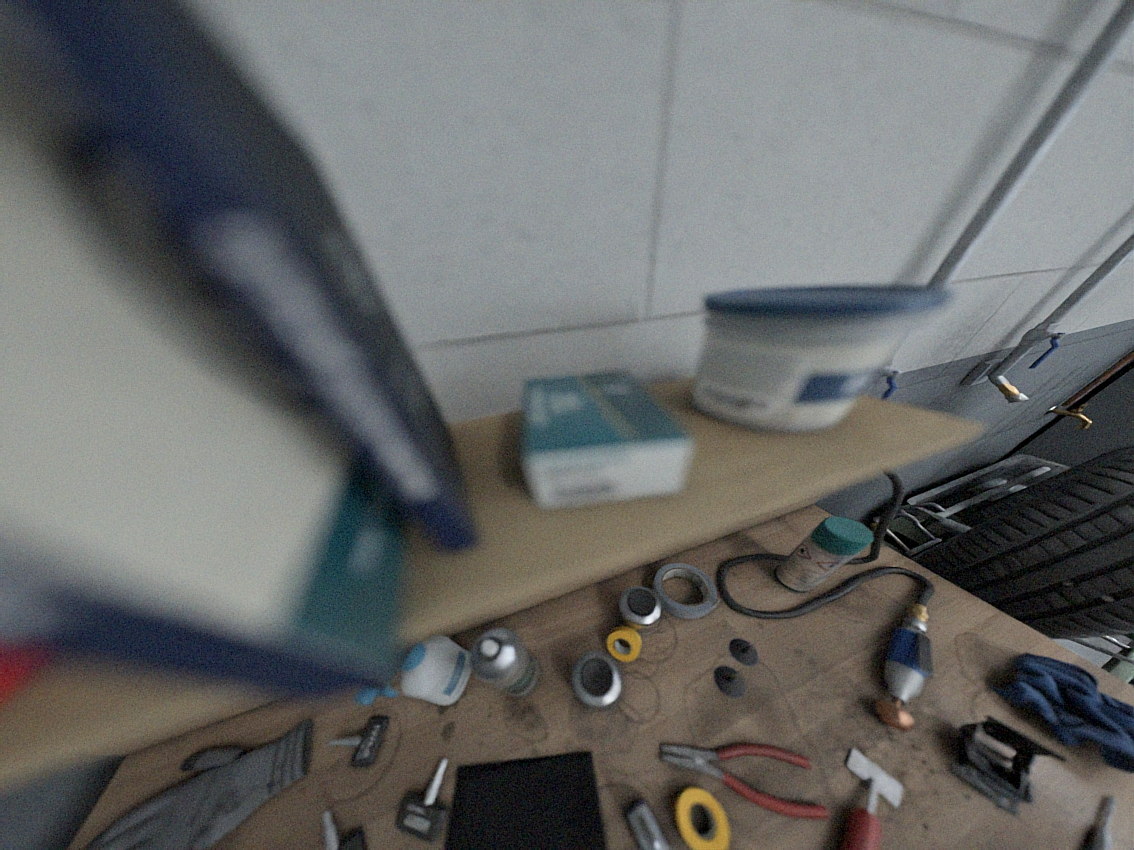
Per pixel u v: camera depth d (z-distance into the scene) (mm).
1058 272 536
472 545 143
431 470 105
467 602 120
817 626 524
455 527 130
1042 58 277
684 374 383
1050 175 376
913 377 609
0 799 349
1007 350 683
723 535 700
